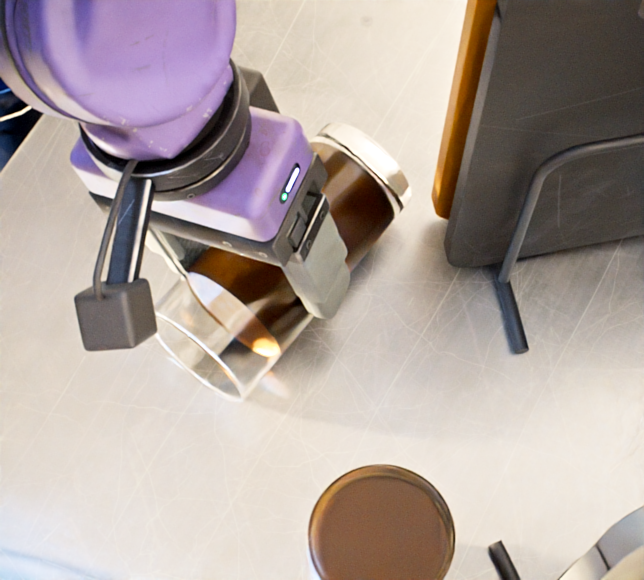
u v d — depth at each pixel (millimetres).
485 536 713
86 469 706
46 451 708
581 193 695
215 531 701
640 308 763
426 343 746
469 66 607
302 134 596
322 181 630
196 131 555
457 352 745
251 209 578
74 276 742
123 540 696
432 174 780
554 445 732
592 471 729
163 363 729
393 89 797
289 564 699
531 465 728
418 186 777
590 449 733
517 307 752
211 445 717
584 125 623
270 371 733
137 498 704
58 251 746
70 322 733
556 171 662
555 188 681
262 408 726
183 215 605
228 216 586
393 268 759
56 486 702
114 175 565
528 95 583
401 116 791
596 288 765
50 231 749
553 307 759
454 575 704
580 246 773
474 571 706
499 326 753
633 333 758
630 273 770
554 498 723
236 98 566
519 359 747
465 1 821
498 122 600
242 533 702
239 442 718
